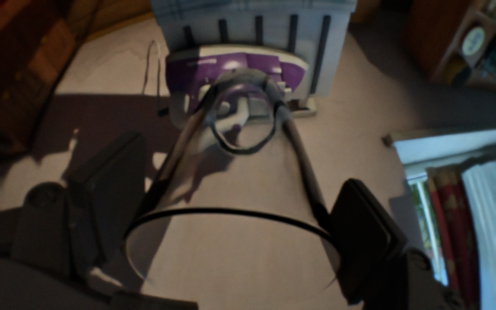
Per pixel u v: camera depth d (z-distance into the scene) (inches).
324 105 22.60
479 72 17.53
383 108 22.02
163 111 13.58
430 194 14.27
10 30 16.26
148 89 26.01
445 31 15.38
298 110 21.33
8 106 18.76
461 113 21.10
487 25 11.02
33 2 19.41
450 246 10.83
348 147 20.03
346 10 11.01
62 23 28.87
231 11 11.24
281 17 12.25
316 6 10.92
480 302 7.54
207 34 13.01
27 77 22.37
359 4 24.20
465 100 22.26
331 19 12.22
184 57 13.03
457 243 10.65
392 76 24.55
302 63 14.59
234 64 12.82
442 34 16.06
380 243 2.15
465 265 9.49
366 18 26.12
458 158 23.59
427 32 18.63
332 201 17.77
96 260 2.04
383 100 22.58
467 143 20.72
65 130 24.65
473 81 19.33
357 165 19.08
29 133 23.72
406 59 26.48
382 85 23.76
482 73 17.42
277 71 13.22
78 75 30.93
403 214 16.34
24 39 19.87
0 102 17.10
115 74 28.80
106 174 1.99
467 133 18.23
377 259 2.11
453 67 16.83
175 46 13.47
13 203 19.65
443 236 11.27
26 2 17.88
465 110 21.32
